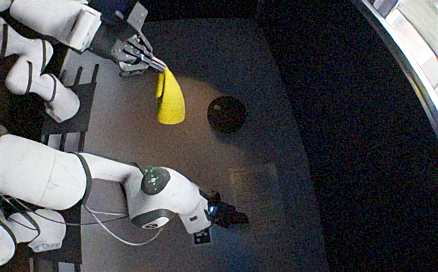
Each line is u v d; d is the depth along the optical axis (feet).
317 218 2.571
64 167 0.966
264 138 3.052
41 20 0.839
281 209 2.611
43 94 2.262
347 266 1.890
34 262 1.904
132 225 2.387
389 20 1.855
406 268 1.101
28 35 7.309
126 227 2.367
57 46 6.946
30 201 0.822
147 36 3.859
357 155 1.870
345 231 2.032
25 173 0.767
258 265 2.276
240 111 3.085
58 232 2.036
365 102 1.714
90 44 1.076
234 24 4.186
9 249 1.123
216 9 4.038
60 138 2.798
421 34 1.458
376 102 1.574
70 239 2.121
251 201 2.641
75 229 2.190
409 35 10.082
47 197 0.860
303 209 2.622
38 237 1.705
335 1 1.857
